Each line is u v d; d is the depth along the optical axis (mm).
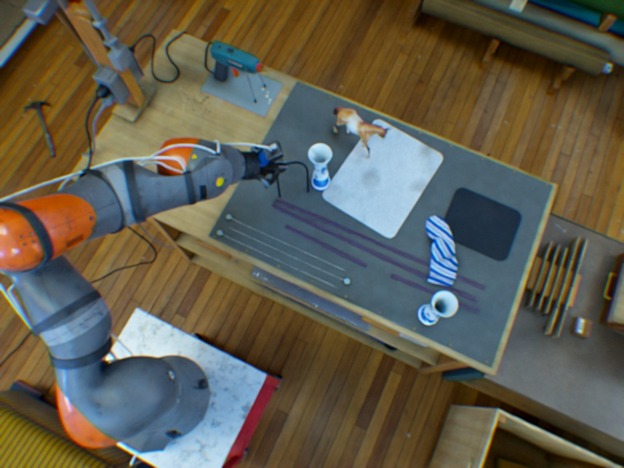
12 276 917
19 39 2611
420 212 1523
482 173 1569
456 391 2194
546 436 1586
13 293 2321
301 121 1626
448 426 2008
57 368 943
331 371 2218
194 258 2282
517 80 2744
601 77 2757
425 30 2852
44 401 2051
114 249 2397
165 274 2358
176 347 1436
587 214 2482
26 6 1412
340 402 2175
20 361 2218
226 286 2342
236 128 1621
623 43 2470
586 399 1503
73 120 2633
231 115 1638
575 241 1634
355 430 2137
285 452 2105
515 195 1545
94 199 910
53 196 867
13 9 2663
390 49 2804
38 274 925
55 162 2549
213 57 1544
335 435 2130
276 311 2305
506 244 1488
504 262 1473
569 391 1510
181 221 1512
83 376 945
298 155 1584
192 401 1294
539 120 2660
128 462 1771
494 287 1447
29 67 2743
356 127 1487
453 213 1520
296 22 2862
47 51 2780
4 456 1576
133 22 2852
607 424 1480
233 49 1506
